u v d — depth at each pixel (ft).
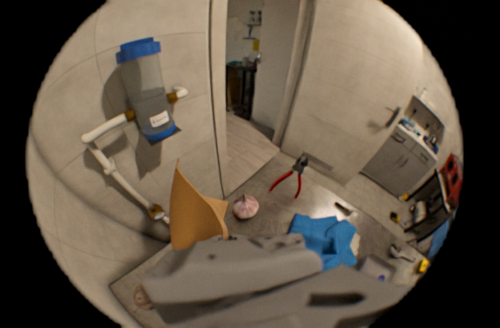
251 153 5.570
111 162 1.051
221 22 1.071
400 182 3.644
